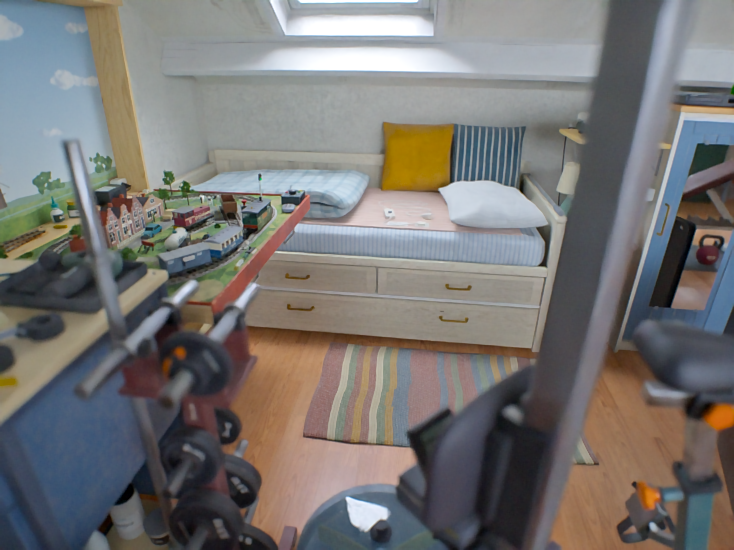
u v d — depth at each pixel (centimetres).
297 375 216.8
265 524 146.4
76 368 82.1
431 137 274.6
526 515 64.6
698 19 194.3
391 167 281.0
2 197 156.1
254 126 298.7
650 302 222.3
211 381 76.2
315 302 239.9
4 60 152.1
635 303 223.5
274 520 147.8
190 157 285.7
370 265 227.0
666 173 195.2
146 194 214.1
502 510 68.3
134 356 77.5
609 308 51.5
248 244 156.6
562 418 56.6
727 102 181.0
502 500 67.7
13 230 161.5
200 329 239.4
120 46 191.3
